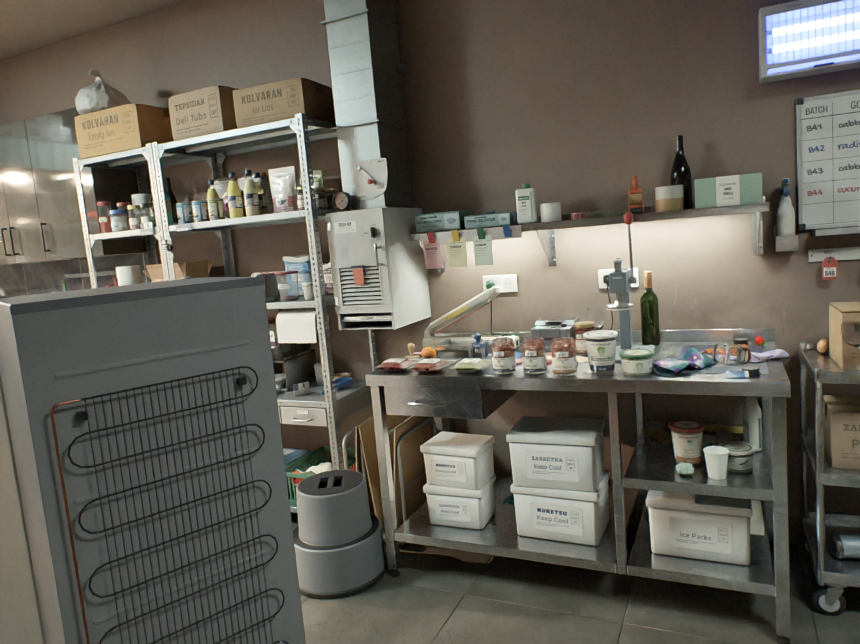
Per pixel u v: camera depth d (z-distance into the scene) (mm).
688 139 2552
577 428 2401
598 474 2354
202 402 1453
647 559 2209
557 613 2270
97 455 1332
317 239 2849
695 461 2184
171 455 1431
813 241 2420
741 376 1979
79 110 3344
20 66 4173
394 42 2964
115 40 3785
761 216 2479
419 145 3052
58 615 1337
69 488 1300
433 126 3007
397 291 2840
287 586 1633
